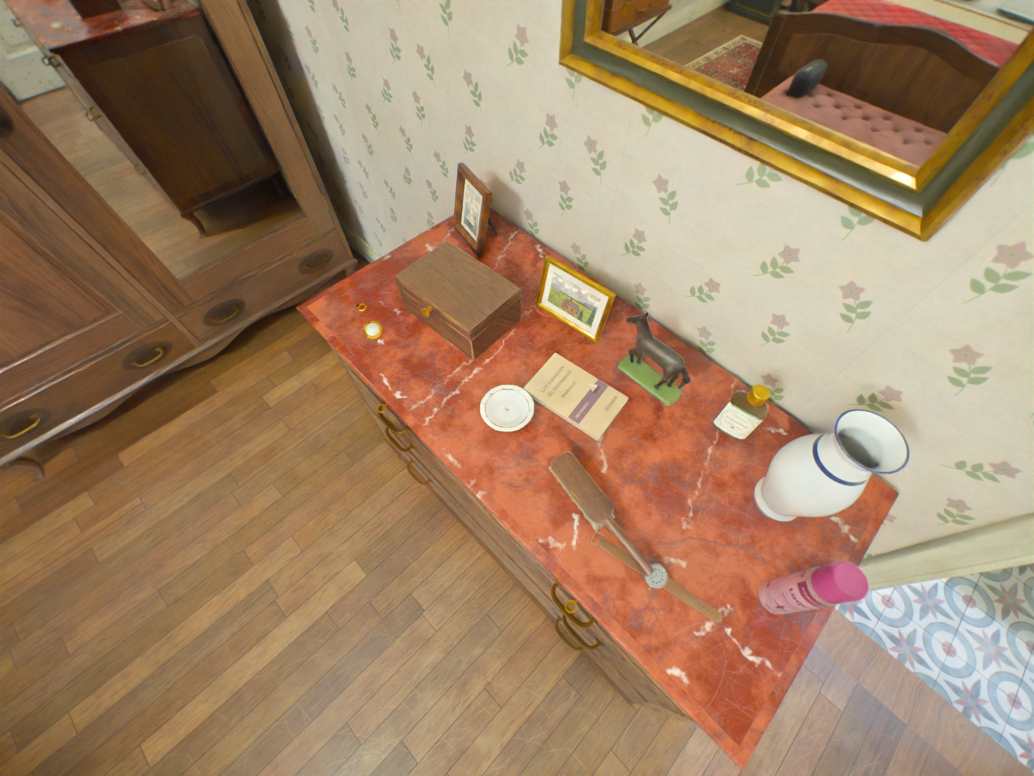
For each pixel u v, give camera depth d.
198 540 1.585
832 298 0.714
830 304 0.723
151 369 1.728
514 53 0.868
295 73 1.620
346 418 1.848
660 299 0.999
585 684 1.387
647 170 0.817
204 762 1.272
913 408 0.728
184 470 1.717
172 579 1.517
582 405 0.884
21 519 1.610
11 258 1.256
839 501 0.639
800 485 0.658
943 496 0.788
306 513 1.643
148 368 1.717
